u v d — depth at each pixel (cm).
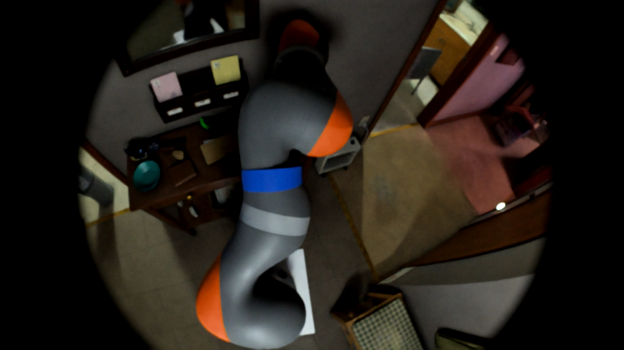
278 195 37.6
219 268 38.4
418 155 219.5
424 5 83.5
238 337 35.6
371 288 160.6
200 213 142.4
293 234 39.1
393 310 110.3
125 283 127.8
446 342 79.4
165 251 146.3
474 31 219.6
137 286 129.9
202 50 70.7
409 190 201.1
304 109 37.5
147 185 84.8
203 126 99.6
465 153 234.6
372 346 100.6
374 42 100.4
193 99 83.4
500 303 54.6
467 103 222.4
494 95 232.1
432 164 218.2
